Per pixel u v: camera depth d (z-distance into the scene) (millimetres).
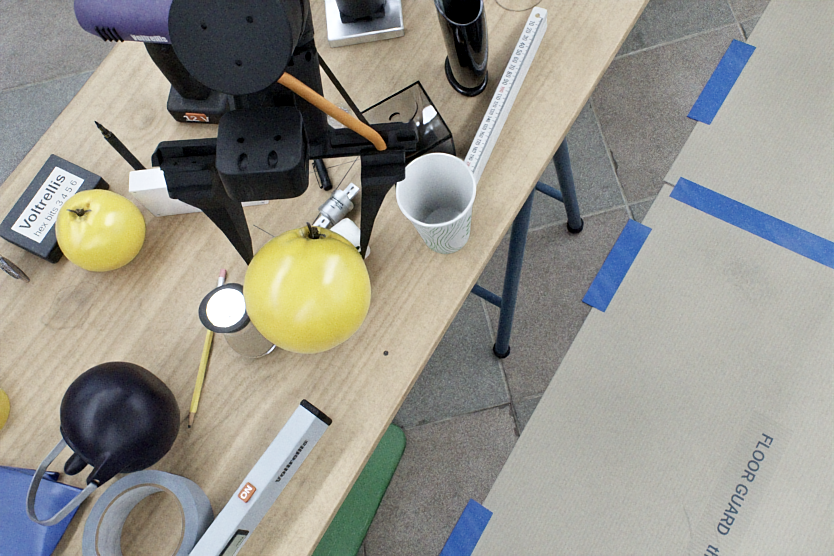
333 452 857
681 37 1829
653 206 1702
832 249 1624
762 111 1740
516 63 945
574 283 1672
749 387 1557
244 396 890
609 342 1619
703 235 1667
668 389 1574
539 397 1604
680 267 1651
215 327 809
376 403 868
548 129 949
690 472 1521
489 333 1661
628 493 1522
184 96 980
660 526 1497
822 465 1499
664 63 1812
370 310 904
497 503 1546
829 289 1600
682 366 1585
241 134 465
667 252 1665
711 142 1732
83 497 794
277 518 842
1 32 2081
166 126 1020
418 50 1009
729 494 1501
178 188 542
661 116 1771
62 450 898
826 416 1525
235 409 887
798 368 1558
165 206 955
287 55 434
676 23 1841
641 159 1744
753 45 1793
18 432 911
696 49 1813
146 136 1019
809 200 1663
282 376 892
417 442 1606
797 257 1628
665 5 1860
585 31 986
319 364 891
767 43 1790
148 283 951
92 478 791
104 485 879
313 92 499
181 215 976
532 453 1567
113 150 1018
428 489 1574
